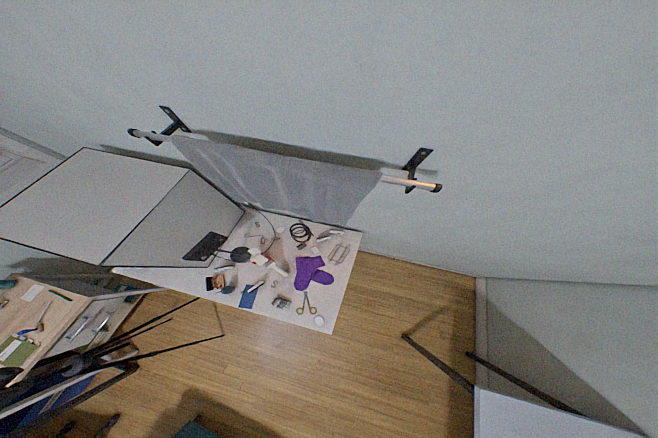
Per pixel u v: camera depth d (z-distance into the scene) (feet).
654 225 1.311
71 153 3.064
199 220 2.455
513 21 0.562
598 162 0.945
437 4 0.565
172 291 5.134
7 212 1.769
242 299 2.834
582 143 0.870
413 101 0.870
